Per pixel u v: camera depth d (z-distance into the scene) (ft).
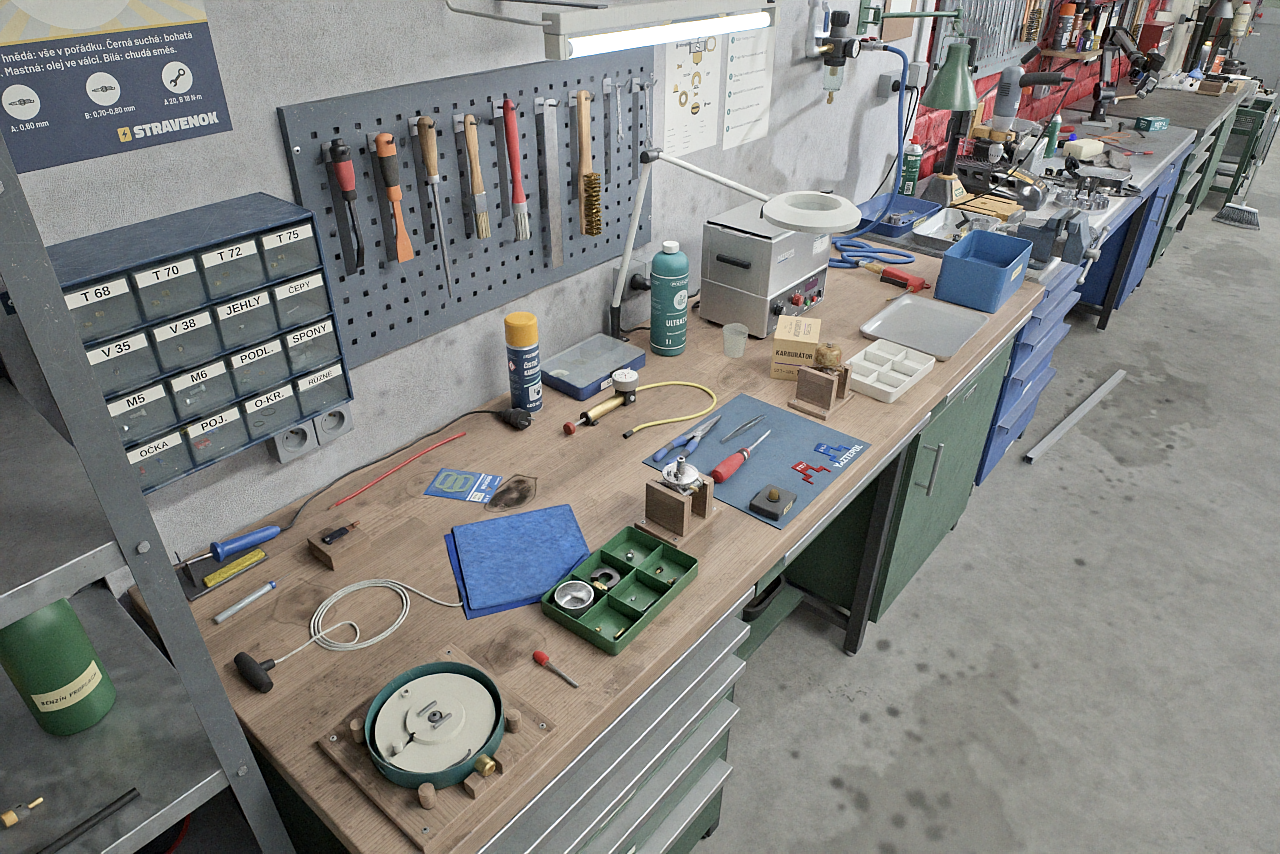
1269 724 6.730
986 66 10.462
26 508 2.516
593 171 5.472
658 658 3.628
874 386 5.499
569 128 5.158
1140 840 5.885
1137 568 8.395
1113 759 6.474
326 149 3.942
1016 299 6.984
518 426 5.143
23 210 1.908
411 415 5.087
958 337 6.341
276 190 3.895
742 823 6.042
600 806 3.818
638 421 5.290
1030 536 8.836
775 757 6.522
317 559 4.159
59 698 3.019
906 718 6.836
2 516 2.481
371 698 3.426
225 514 4.310
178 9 3.278
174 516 4.084
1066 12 11.767
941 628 7.701
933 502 7.257
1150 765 6.421
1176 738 6.632
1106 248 12.677
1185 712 6.852
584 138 5.124
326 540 4.108
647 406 5.449
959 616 7.831
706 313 6.469
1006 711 6.882
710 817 5.498
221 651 3.633
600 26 4.082
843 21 6.944
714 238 6.105
